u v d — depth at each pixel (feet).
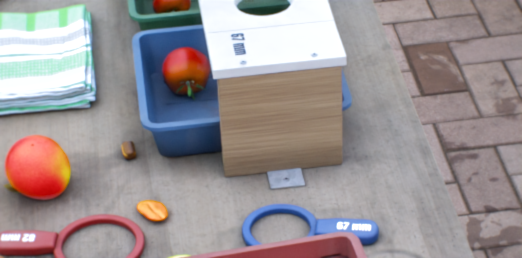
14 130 5.652
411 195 5.208
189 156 5.461
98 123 5.669
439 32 11.263
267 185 5.291
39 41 6.109
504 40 11.117
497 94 10.509
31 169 5.141
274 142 5.273
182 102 5.753
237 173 5.334
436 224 5.064
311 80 5.132
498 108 10.361
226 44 5.190
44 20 6.251
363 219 5.036
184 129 5.341
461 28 11.297
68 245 5.049
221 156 5.453
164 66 5.716
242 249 4.384
